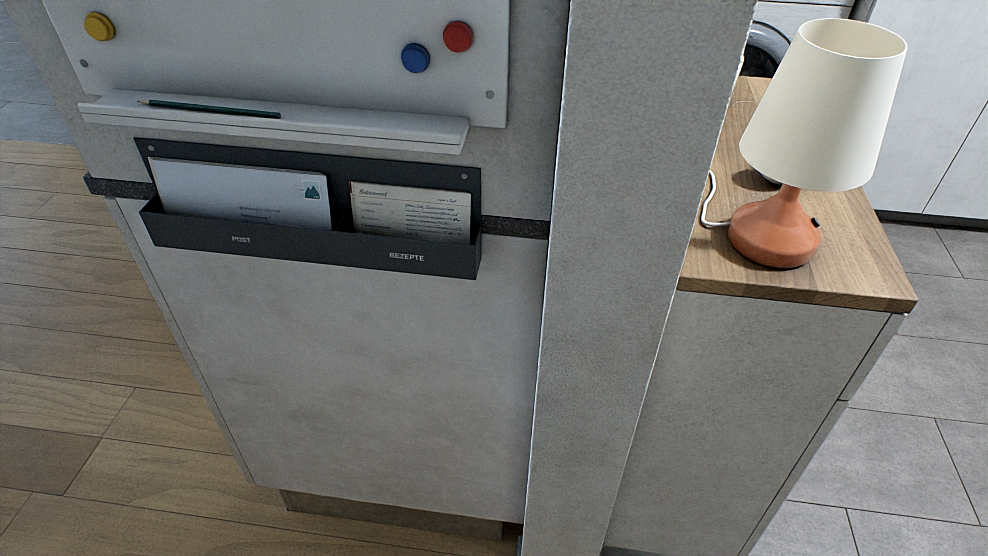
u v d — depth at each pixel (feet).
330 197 2.634
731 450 3.341
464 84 2.168
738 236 2.643
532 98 2.211
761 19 6.295
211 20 2.141
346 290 3.020
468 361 3.253
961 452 5.215
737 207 2.930
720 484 3.576
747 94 3.766
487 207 2.563
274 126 2.161
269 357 3.478
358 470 4.199
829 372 2.835
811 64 2.093
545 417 2.933
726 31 1.652
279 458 4.242
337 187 2.593
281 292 3.097
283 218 2.670
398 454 3.985
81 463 5.053
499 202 2.537
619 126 1.879
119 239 7.112
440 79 2.168
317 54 2.170
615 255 2.216
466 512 4.385
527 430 3.601
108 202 2.856
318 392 3.642
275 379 3.614
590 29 1.698
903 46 2.104
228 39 2.179
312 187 2.572
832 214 2.898
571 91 1.826
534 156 2.369
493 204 2.548
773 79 2.289
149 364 5.801
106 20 2.179
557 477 3.277
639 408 2.786
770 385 2.951
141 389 5.592
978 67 6.023
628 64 1.748
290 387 3.648
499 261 2.753
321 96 2.279
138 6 2.144
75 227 7.262
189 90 2.341
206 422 5.348
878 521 4.769
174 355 5.883
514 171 2.427
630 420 2.855
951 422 5.431
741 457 3.371
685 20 1.648
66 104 2.514
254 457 4.283
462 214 2.560
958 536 4.690
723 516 3.807
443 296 2.953
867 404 5.560
